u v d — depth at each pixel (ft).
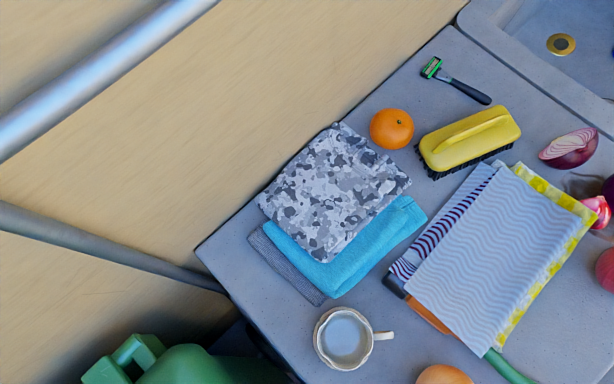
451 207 2.139
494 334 1.897
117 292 1.928
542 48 3.347
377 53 2.096
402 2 1.889
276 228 2.087
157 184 1.510
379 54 2.123
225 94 1.410
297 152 2.274
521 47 2.420
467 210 2.107
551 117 2.299
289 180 2.155
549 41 3.356
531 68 2.378
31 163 1.050
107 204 1.387
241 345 4.636
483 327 1.897
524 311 1.967
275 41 1.401
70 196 1.233
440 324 1.907
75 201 1.264
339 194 2.103
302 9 1.384
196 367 1.835
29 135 0.867
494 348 1.894
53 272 1.454
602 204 2.001
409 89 2.393
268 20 1.298
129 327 2.372
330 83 1.946
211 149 1.600
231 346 4.638
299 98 1.825
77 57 0.929
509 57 2.406
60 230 1.167
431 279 1.975
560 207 2.015
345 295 2.069
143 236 1.717
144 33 0.903
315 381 1.962
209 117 1.439
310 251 2.001
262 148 1.917
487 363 1.952
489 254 2.032
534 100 2.333
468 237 2.061
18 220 1.026
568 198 2.015
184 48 1.130
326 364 1.908
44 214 1.213
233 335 4.671
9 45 0.822
